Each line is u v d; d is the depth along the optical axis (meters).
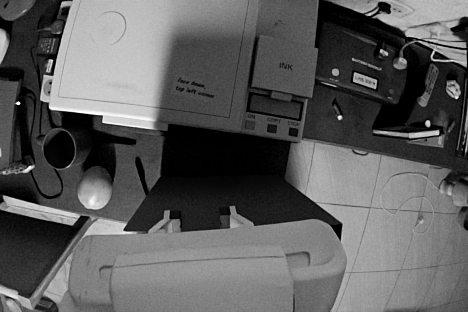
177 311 0.088
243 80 0.458
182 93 0.451
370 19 0.816
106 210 0.618
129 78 0.439
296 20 0.472
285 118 0.493
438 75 0.868
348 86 0.746
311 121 0.841
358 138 0.863
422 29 0.742
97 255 0.191
